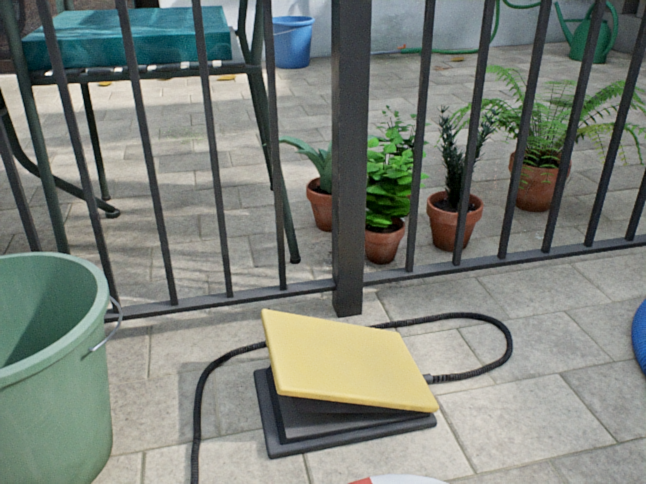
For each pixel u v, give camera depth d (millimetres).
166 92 2538
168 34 984
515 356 976
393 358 887
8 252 1311
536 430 834
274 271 1223
